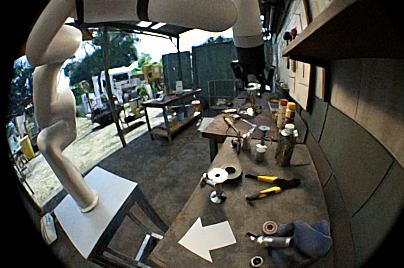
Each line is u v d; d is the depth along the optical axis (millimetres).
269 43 3356
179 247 196
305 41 195
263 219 259
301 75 659
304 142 658
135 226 851
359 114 189
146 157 2032
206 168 1782
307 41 191
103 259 112
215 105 4609
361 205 104
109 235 192
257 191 355
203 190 378
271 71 289
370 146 134
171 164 1876
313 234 136
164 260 155
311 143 546
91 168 1557
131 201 346
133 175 1586
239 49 269
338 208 189
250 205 310
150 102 2254
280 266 113
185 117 3212
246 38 234
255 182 392
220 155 555
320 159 413
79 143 2389
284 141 406
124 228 787
